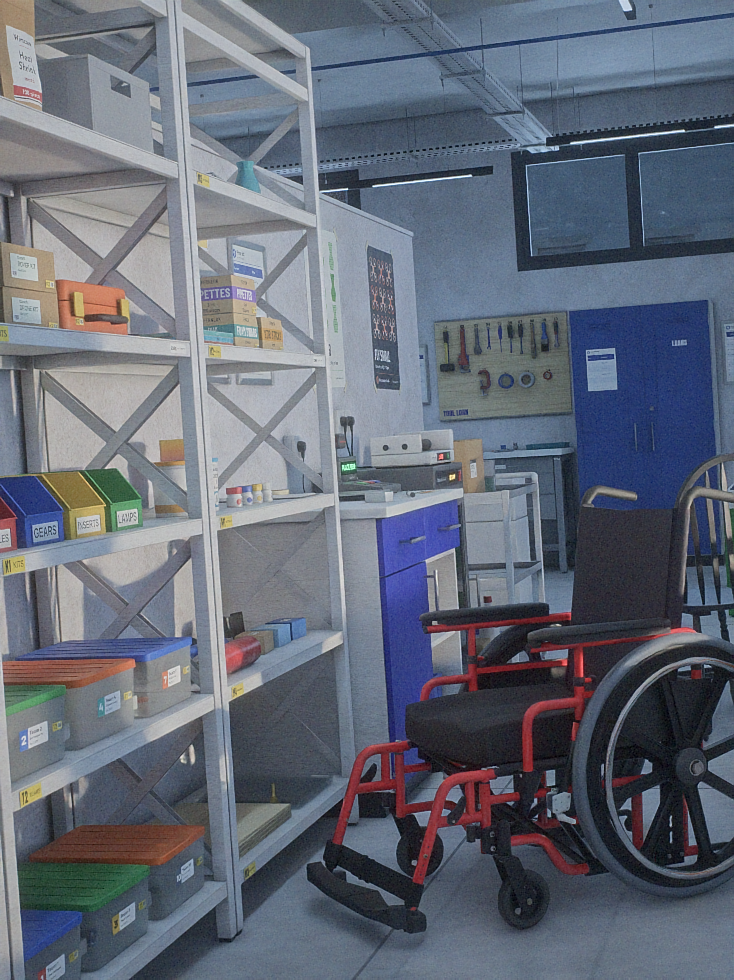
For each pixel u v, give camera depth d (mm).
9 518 2732
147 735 3130
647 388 11224
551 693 3958
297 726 4522
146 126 3372
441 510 5198
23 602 3546
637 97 11600
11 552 2699
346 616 4520
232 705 4630
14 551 2721
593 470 11361
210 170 4812
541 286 11869
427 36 7893
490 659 4018
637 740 3560
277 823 3949
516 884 3437
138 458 3526
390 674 4496
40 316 2945
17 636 3512
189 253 3465
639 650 3552
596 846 3501
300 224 4410
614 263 11713
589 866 3576
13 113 2724
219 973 3308
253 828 3808
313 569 4539
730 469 11568
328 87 10850
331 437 4421
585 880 3805
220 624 3532
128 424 3524
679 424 11178
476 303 12011
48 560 2765
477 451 6264
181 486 3604
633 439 11271
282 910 3720
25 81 3000
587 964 3221
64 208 3779
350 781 3779
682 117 11180
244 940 3515
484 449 12057
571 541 11835
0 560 2602
